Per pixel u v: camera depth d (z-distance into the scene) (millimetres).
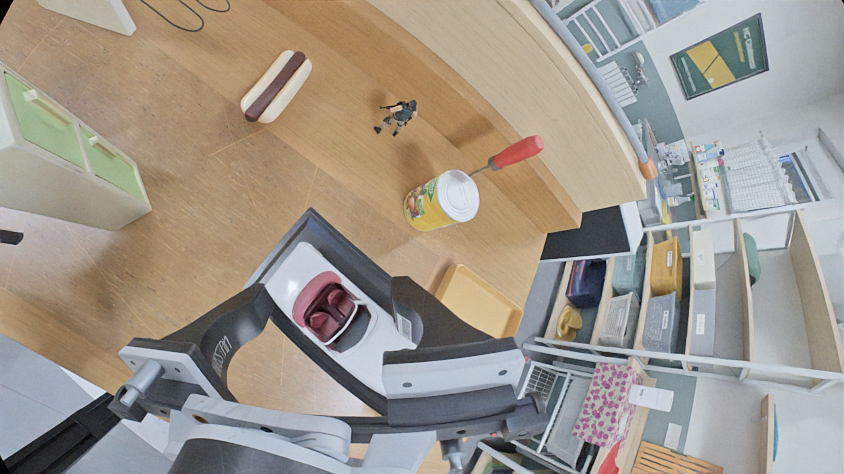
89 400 552
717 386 945
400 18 349
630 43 1524
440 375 72
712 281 1031
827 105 882
